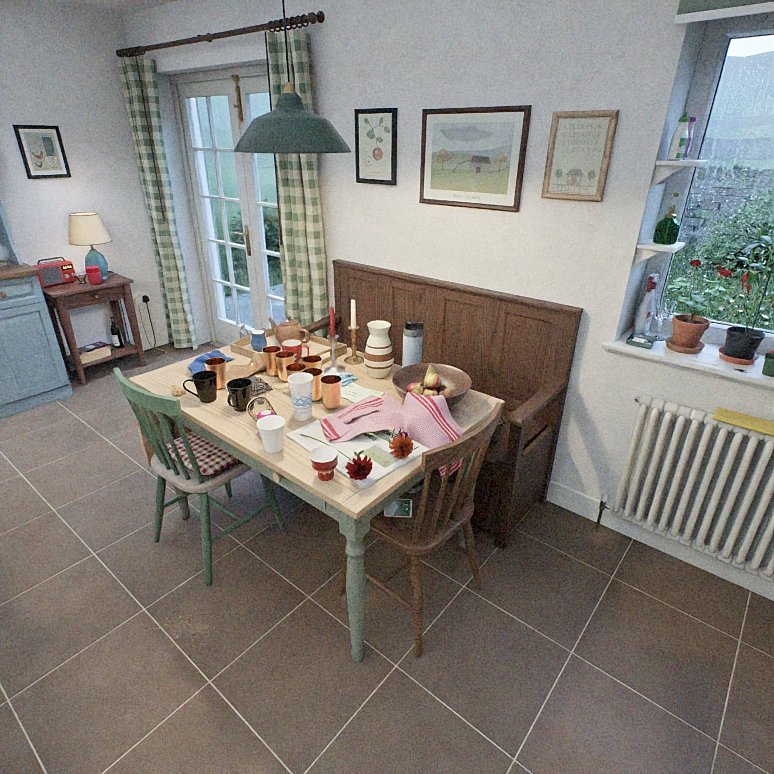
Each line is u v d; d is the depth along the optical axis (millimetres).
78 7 3333
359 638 1713
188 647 1820
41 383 3393
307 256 2973
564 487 2471
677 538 2106
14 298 3140
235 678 1718
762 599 2030
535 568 2160
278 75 2606
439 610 1965
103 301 3654
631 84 1764
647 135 1782
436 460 1442
